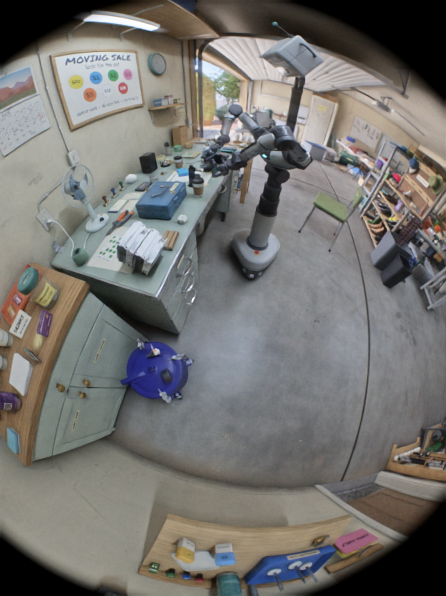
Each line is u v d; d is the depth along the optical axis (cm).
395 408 87.3
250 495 65.7
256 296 145.4
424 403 76.3
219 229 180.9
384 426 82.1
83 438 60.4
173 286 78.9
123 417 103.9
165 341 130.1
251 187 224.5
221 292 147.5
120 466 67.1
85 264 69.1
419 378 93.4
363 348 120.3
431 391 79.2
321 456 83.5
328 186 250.9
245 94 299.0
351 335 126.7
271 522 36.5
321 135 340.0
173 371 84.1
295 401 107.4
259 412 105.9
